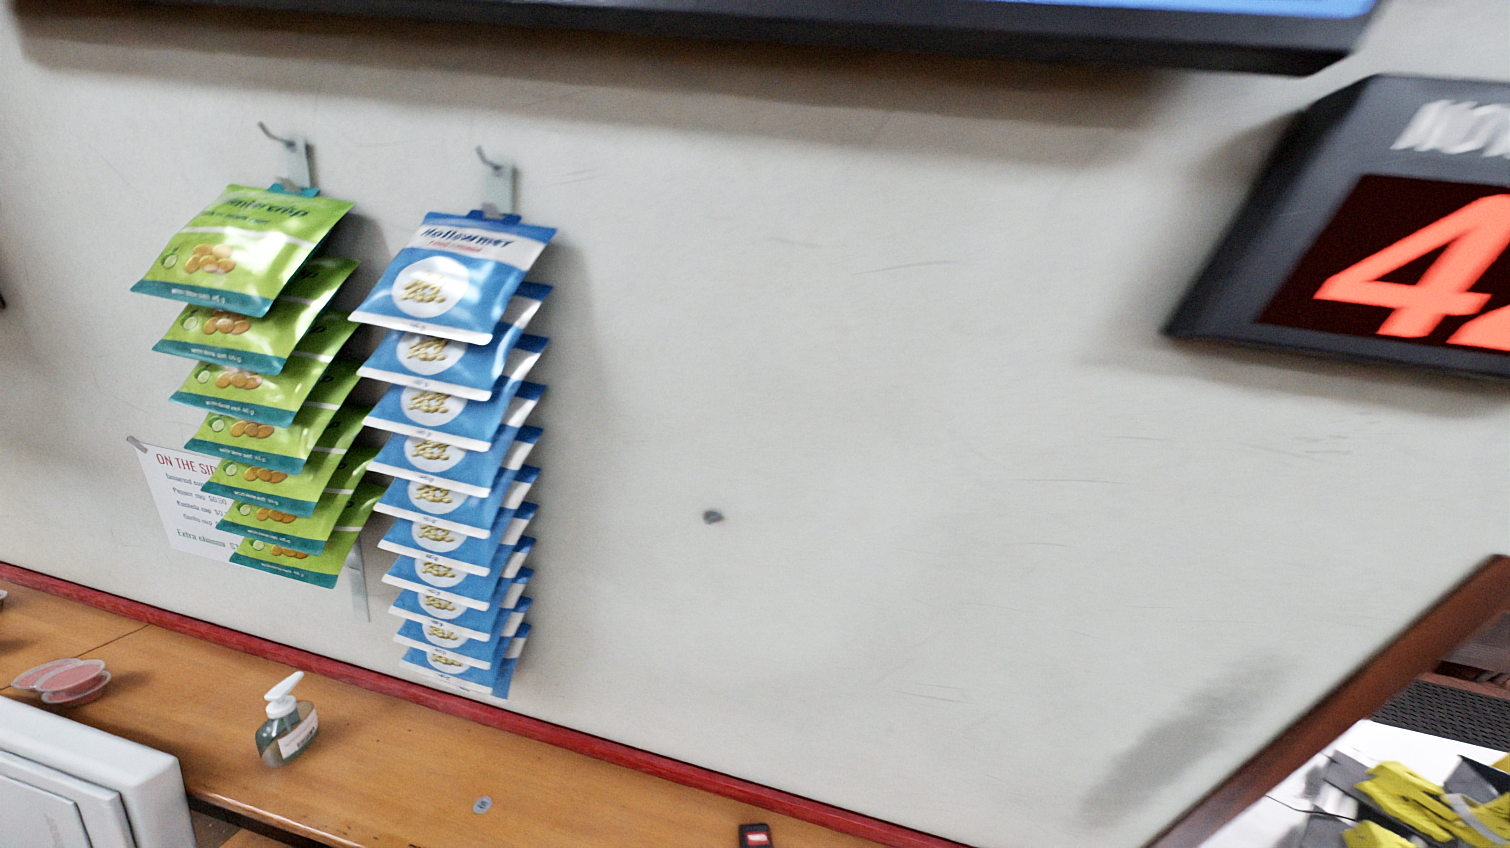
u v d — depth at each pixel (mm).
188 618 869
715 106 391
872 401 459
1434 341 318
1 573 925
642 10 316
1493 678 2672
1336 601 443
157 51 470
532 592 662
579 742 749
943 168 376
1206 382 396
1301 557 434
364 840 607
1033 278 392
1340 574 433
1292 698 490
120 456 733
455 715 791
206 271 435
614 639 664
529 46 402
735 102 387
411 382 438
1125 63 294
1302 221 308
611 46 390
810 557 544
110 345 643
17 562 929
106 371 665
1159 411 411
